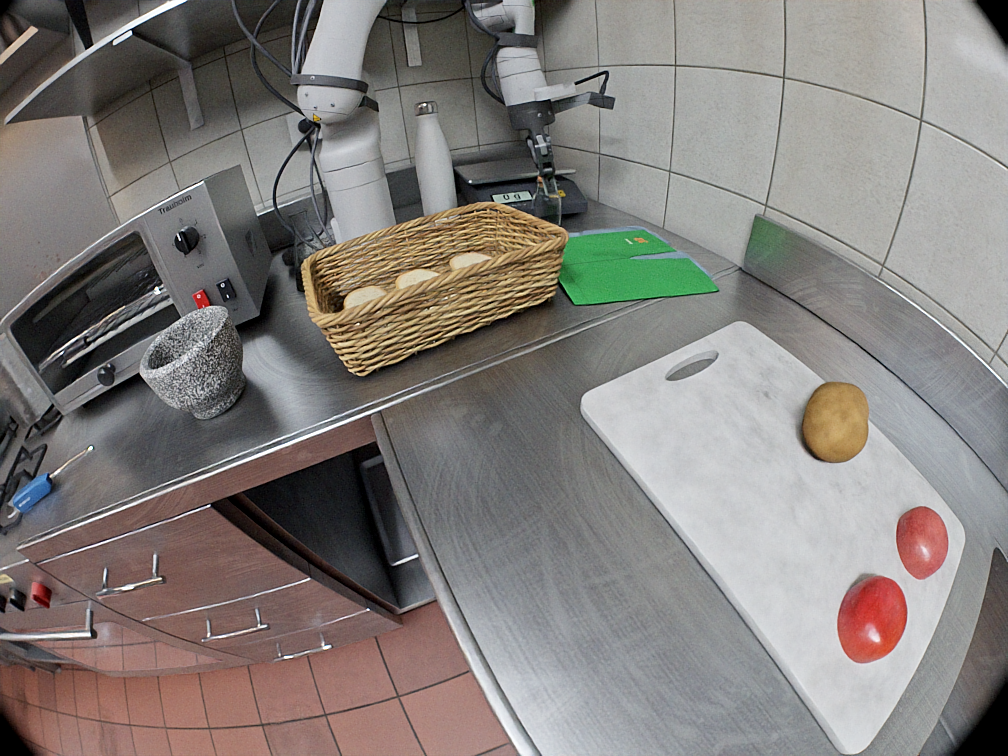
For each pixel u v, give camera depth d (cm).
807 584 14.9
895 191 21.2
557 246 37.3
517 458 27.6
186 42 32.8
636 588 18.8
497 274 36.2
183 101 47.5
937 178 14.9
